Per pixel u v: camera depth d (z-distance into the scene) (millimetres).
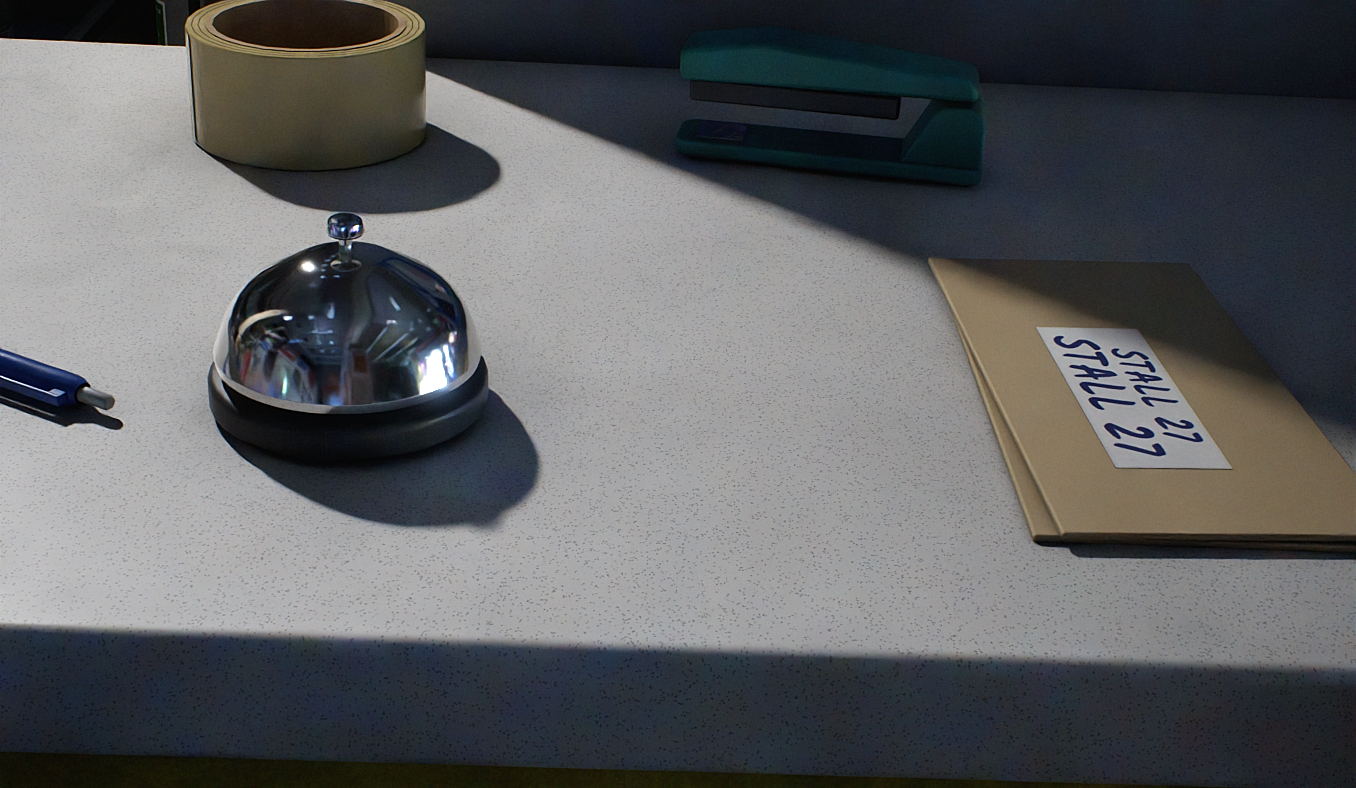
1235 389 616
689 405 596
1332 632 499
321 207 729
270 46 819
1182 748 492
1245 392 615
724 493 548
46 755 510
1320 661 486
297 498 532
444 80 878
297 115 751
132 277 661
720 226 734
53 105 818
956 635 488
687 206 751
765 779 519
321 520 522
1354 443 597
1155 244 741
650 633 482
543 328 642
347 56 746
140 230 699
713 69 780
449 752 487
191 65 767
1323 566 529
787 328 652
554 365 617
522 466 555
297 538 513
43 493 527
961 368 631
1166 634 494
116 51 891
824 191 774
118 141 782
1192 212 775
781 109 867
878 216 752
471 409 568
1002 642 486
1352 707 487
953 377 625
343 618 480
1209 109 901
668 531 527
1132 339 647
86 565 496
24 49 886
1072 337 646
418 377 548
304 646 472
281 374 541
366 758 488
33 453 547
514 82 881
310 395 540
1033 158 825
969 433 589
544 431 576
